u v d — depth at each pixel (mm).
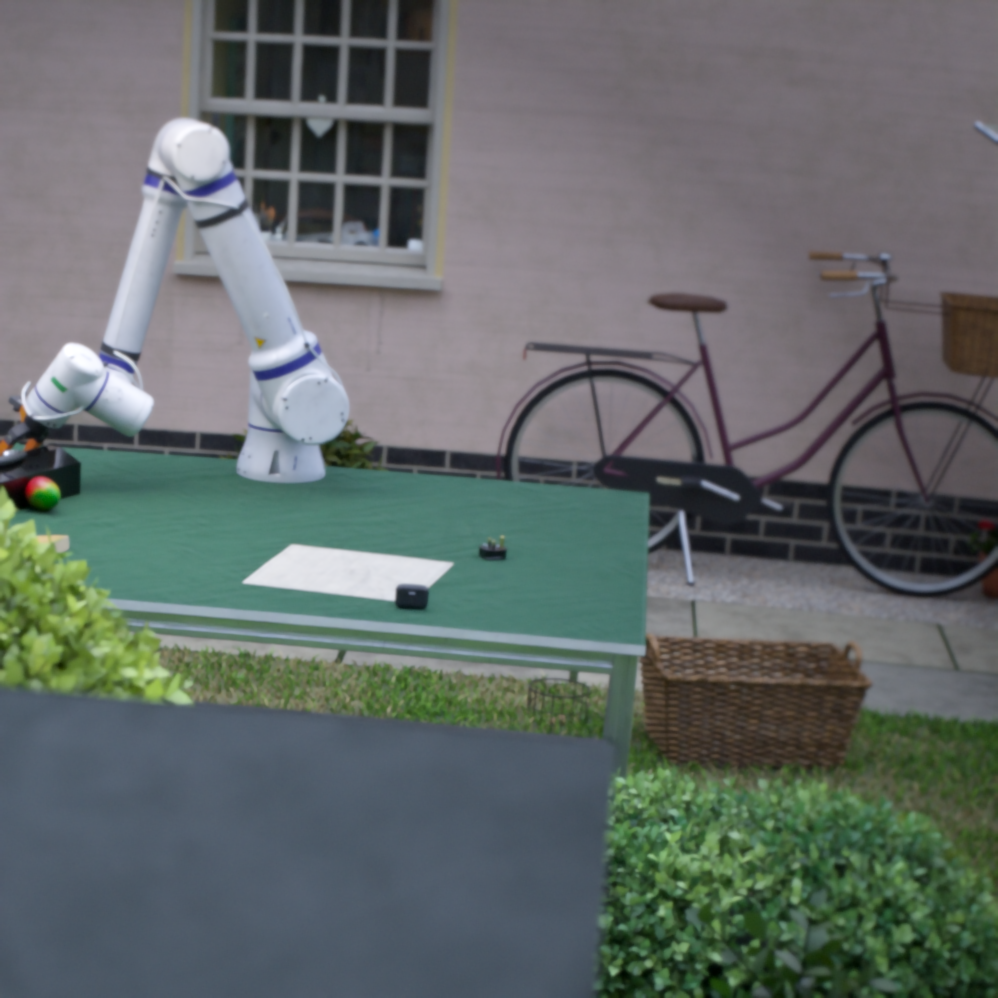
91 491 5164
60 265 8376
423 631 4236
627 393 8137
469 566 4649
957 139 7606
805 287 7886
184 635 4339
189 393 8447
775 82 7668
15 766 1128
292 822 1092
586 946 1032
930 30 7499
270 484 5286
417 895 1058
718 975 3441
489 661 4240
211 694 6495
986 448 7944
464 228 8052
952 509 8035
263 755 1122
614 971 3416
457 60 7856
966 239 7715
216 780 1113
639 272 7984
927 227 7729
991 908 3624
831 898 3508
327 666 6754
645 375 8103
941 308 7588
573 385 7800
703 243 7906
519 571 4627
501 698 6508
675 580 7886
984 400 7889
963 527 8049
